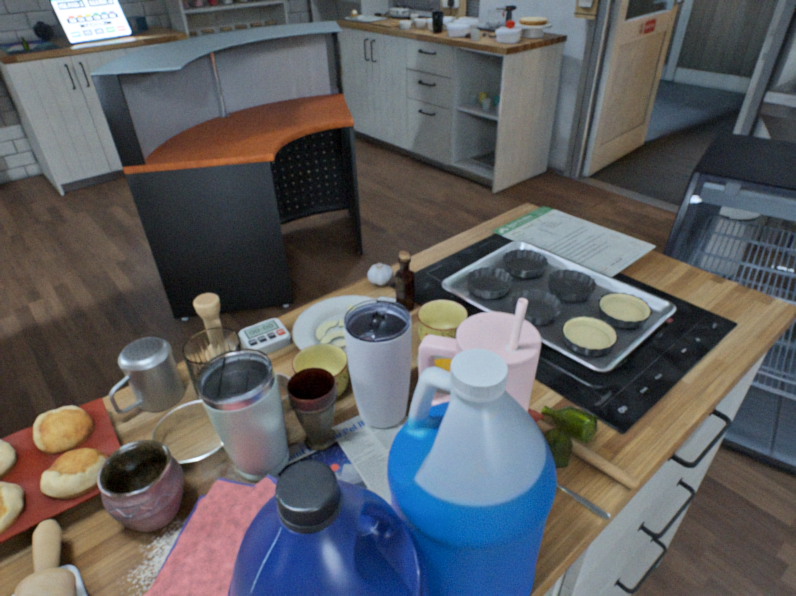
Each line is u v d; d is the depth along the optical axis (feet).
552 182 12.380
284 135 7.720
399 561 1.346
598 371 2.703
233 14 14.890
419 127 12.970
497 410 1.396
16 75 10.917
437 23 11.526
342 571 1.111
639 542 3.431
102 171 12.747
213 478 2.308
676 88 18.976
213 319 2.716
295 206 10.460
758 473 5.780
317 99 9.309
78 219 11.376
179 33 12.587
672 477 3.137
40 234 10.845
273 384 2.058
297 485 1.110
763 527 5.268
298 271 9.428
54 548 1.900
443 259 3.749
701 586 4.818
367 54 13.368
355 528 1.152
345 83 14.549
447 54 11.377
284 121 8.286
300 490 1.100
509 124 11.243
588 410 2.559
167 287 7.928
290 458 2.382
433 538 1.457
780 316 3.144
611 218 10.812
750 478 5.731
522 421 1.463
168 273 7.800
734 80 18.270
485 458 1.384
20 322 8.379
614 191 11.864
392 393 2.342
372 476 2.294
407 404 2.638
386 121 13.849
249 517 2.033
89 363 7.535
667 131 15.162
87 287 9.166
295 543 1.102
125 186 12.806
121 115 6.472
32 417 6.714
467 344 1.787
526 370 1.755
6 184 13.093
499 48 10.260
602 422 2.513
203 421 2.579
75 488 2.087
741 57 17.814
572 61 11.574
